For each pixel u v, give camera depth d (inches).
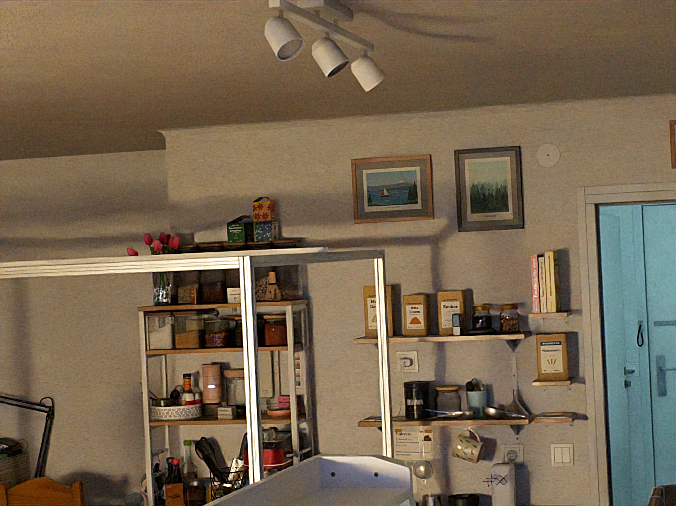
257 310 225.64
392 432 198.95
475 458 210.55
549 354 209.20
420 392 214.61
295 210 223.87
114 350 273.37
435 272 218.38
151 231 271.17
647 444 358.89
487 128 216.11
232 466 223.35
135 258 180.93
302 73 165.17
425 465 213.43
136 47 138.88
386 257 220.29
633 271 359.71
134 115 204.05
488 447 216.66
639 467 359.92
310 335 223.50
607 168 211.69
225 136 226.63
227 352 226.98
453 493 218.09
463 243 217.24
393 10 124.34
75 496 242.34
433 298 218.51
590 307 212.10
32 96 175.21
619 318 352.71
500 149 214.78
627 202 212.22
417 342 219.22
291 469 135.44
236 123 223.89
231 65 155.31
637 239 358.91
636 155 210.61
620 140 211.16
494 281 216.12
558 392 213.90
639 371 359.64
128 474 272.95
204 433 228.12
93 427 274.66
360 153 221.12
